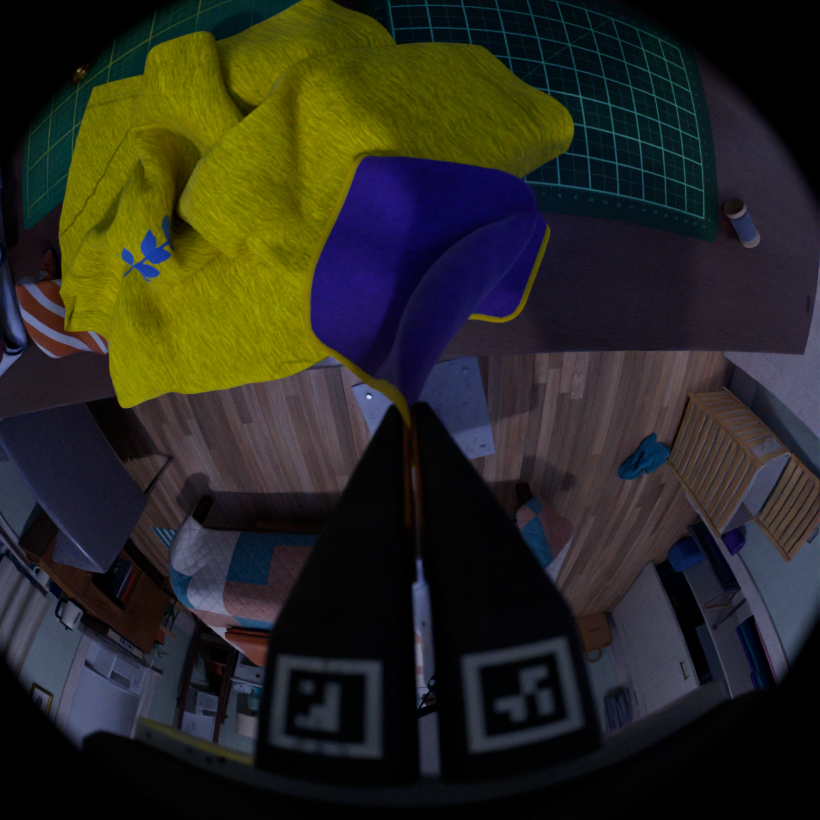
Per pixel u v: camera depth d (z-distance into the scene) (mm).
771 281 188
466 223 176
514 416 1303
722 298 211
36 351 240
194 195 147
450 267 122
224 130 125
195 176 139
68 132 118
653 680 1477
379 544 52
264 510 1608
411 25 119
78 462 859
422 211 176
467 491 61
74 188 151
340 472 1457
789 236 152
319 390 1251
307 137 152
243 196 147
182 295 219
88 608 1220
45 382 263
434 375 1202
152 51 66
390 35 119
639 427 1331
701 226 178
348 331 207
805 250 151
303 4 99
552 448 1387
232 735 1743
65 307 188
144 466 1494
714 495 1014
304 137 151
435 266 128
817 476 562
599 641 2177
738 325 222
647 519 1703
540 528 1159
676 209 176
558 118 124
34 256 181
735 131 114
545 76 136
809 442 632
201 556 1236
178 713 1800
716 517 975
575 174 176
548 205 191
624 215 187
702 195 163
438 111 132
